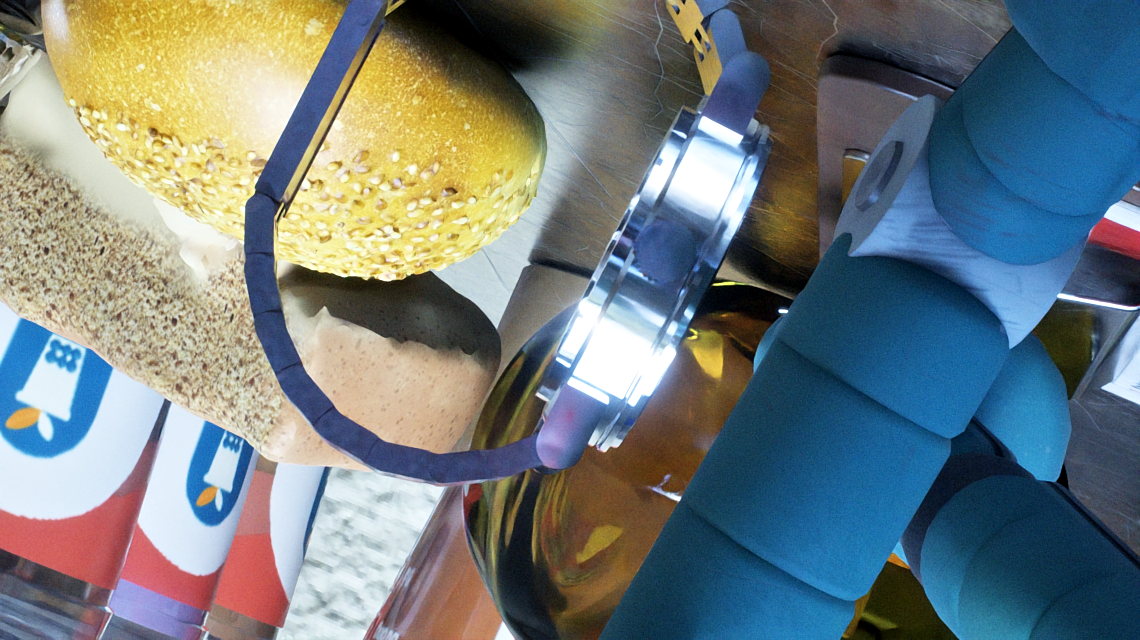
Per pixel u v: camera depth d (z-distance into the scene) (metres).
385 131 0.454
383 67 0.450
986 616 0.264
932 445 0.226
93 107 0.469
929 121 0.224
